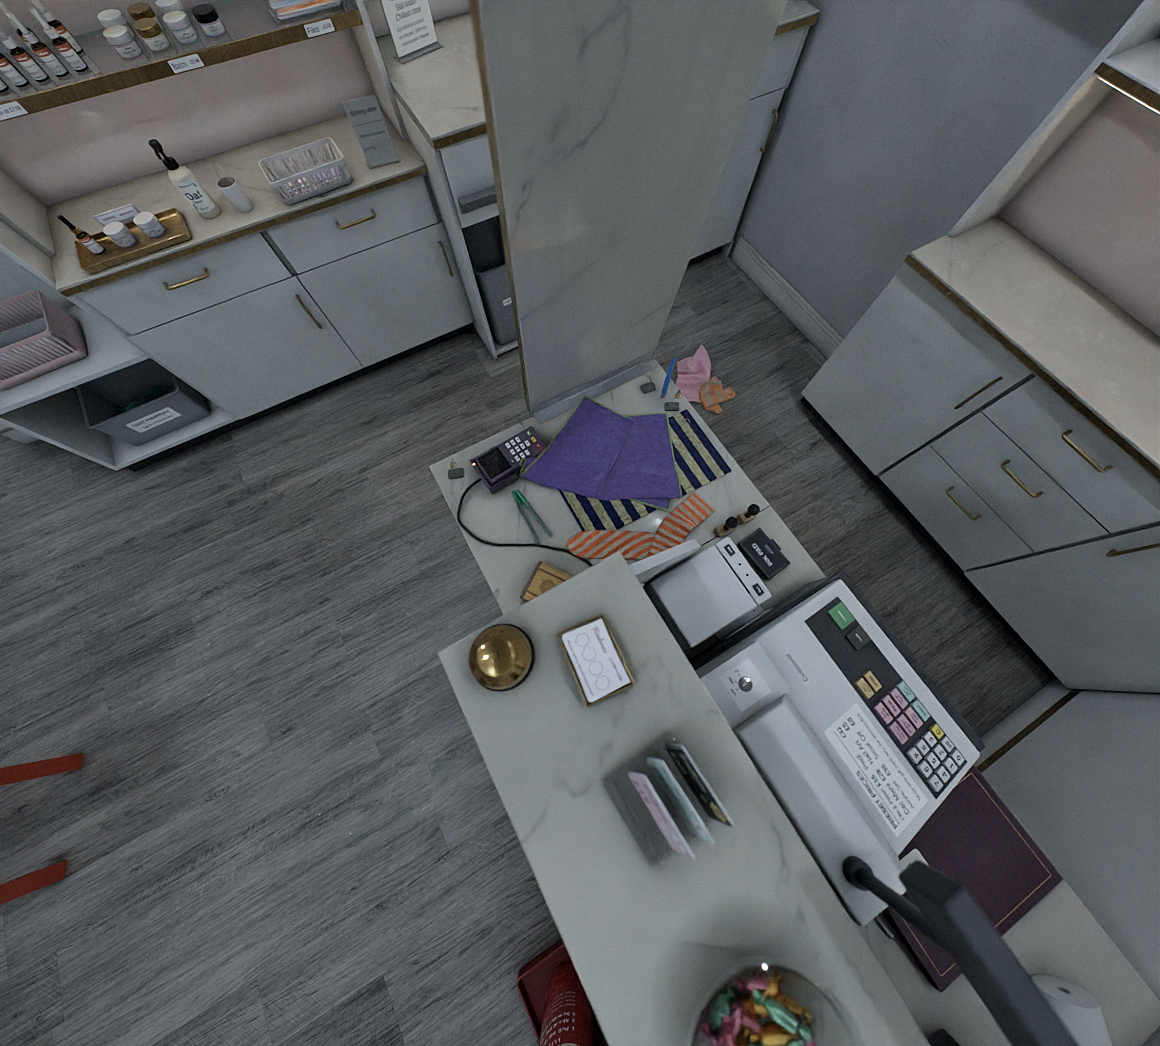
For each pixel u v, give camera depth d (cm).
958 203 133.2
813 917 42.6
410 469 180.0
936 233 141.9
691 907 42.8
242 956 124.4
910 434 148.2
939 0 116.2
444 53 128.8
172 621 157.6
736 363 200.3
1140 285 108.4
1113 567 115.0
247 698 148.6
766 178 186.2
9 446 182.8
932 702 67.3
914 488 157.1
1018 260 119.1
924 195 139.8
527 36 35.9
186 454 181.9
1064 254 117.5
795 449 184.3
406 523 171.5
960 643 156.3
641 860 44.1
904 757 62.4
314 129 139.7
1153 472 98.3
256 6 115.5
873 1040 39.4
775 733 56.9
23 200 118.3
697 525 90.4
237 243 127.4
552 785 46.4
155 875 131.0
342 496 175.5
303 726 145.6
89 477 177.9
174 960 124.0
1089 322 111.4
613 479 93.4
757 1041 38.7
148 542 168.2
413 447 183.7
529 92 39.7
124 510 172.8
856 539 170.2
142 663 152.4
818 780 55.0
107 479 177.6
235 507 173.5
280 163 126.0
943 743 63.9
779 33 138.4
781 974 41.0
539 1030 117.5
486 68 36.7
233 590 161.7
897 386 144.0
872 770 60.7
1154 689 120.3
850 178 156.8
